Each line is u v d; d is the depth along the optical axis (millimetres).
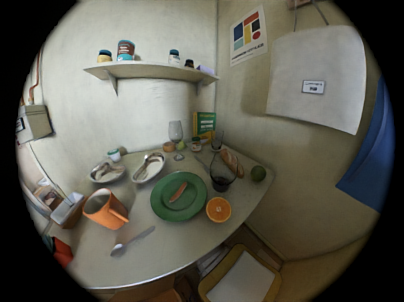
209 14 290
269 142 368
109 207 86
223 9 241
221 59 498
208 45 452
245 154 526
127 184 227
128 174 276
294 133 252
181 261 72
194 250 95
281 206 305
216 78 459
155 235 110
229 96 547
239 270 112
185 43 371
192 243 109
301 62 116
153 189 221
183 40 353
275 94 246
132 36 187
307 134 204
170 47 342
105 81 227
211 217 151
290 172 279
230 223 153
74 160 195
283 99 223
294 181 259
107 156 361
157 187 234
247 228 516
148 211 162
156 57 334
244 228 521
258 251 305
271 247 290
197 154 505
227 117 615
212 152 537
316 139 174
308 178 202
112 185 199
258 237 415
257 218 453
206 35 398
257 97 372
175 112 560
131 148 458
